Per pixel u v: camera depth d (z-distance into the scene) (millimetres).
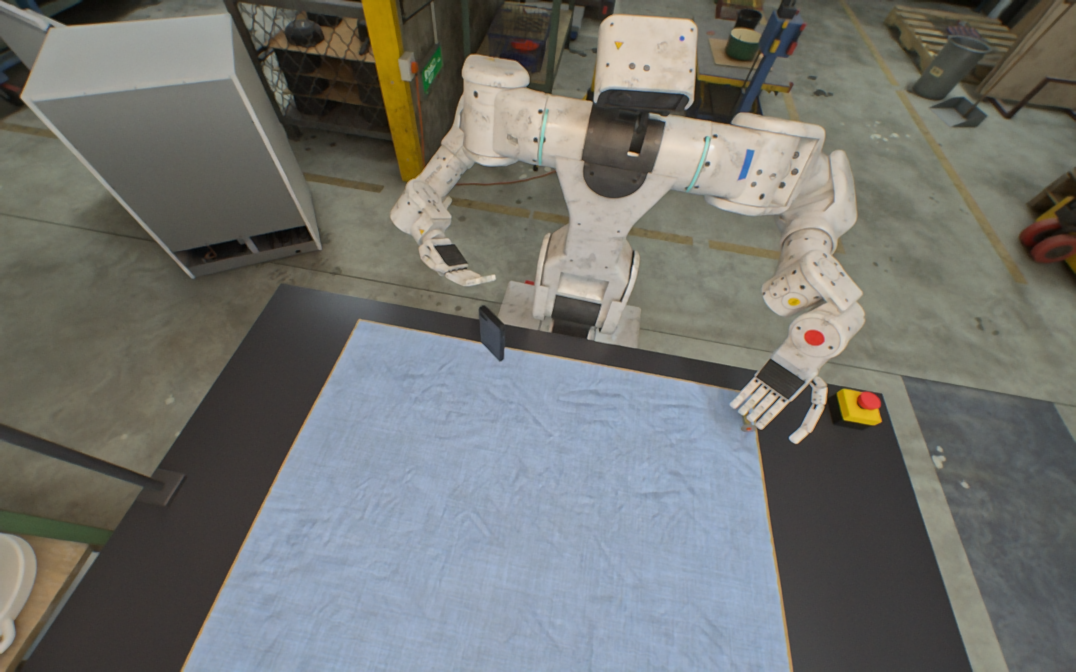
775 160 616
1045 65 3139
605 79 503
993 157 2910
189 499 773
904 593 753
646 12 3990
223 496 779
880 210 2511
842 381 1830
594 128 600
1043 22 2971
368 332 994
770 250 2264
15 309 1798
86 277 1912
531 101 613
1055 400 1838
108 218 2122
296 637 669
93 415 1564
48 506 1388
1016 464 1662
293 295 1043
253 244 1968
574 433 884
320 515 770
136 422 1559
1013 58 3141
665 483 837
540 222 2285
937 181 2711
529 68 2670
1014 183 2748
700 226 2341
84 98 1296
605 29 509
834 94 3290
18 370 1646
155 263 1979
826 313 643
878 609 737
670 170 615
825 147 2860
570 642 686
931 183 2695
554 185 2469
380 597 705
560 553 757
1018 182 2757
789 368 760
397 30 1776
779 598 737
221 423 855
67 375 1646
